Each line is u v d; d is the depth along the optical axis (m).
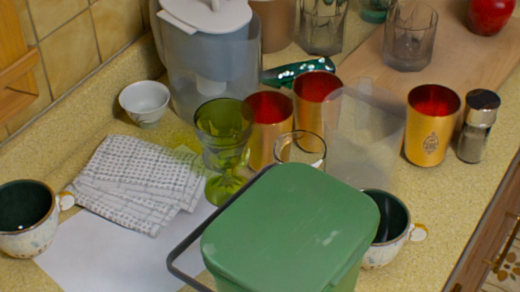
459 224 1.076
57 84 1.136
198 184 1.116
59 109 1.134
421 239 1.002
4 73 1.007
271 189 0.881
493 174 1.148
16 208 1.059
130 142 1.175
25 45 1.028
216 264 0.803
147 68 1.287
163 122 1.245
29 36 1.050
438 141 1.109
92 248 1.052
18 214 1.063
